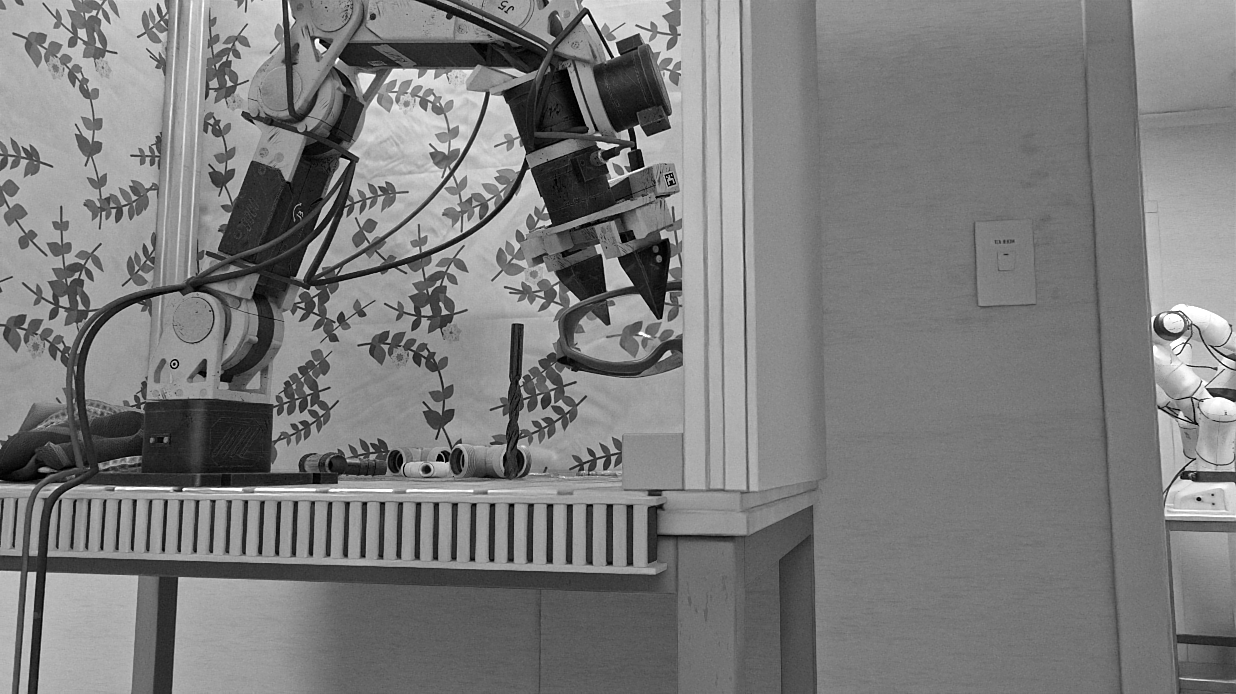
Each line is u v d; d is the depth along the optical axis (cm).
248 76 144.9
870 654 128.5
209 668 150.7
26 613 159.6
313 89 78.8
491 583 63.9
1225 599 445.0
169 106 143.2
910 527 129.2
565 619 138.6
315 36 79.3
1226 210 463.5
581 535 58.5
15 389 118.0
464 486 73.2
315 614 147.7
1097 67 129.1
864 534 130.5
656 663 134.9
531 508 59.8
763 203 65.8
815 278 109.0
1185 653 445.0
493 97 133.9
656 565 58.3
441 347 131.7
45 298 122.6
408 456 120.0
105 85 133.1
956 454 128.9
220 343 78.2
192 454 76.4
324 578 67.1
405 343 133.1
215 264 78.3
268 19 145.2
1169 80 430.8
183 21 144.3
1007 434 127.7
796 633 110.8
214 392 77.5
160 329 139.5
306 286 85.1
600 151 74.5
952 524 128.0
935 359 130.9
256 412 80.7
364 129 138.7
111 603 156.1
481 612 141.6
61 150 125.7
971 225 131.8
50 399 122.8
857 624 129.4
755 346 60.1
